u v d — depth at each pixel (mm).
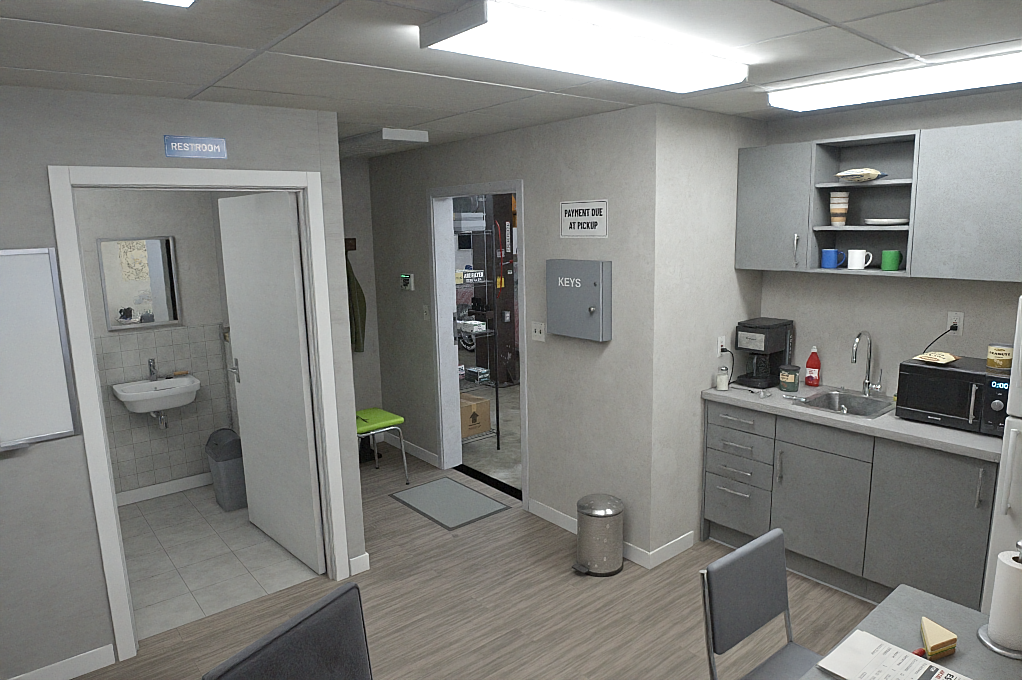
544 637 2946
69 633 2679
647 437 3415
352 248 5309
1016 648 1615
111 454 4375
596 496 3524
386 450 5480
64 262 2511
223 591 3361
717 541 3786
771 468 3390
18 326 2442
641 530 3531
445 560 3653
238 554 3750
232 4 1595
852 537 3100
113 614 2768
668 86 2429
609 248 3451
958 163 2779
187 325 4594
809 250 3342
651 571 3487
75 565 2667
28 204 2424
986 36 1983
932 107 3093
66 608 2662
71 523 2641
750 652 2800
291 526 3687
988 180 2703
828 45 2093
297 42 1949
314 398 3312
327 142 3145
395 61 2213
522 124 3701
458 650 2867
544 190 3774
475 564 3603
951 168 2803
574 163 3565
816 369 3631
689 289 3445
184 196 4480
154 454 4550
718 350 3681
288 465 3596
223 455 4232
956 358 2914
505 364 7657
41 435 2528
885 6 1701
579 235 3603
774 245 3485
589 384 3695
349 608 1581
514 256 13062
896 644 1681
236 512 4314
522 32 1708
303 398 3338
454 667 2754
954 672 1544
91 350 2608
